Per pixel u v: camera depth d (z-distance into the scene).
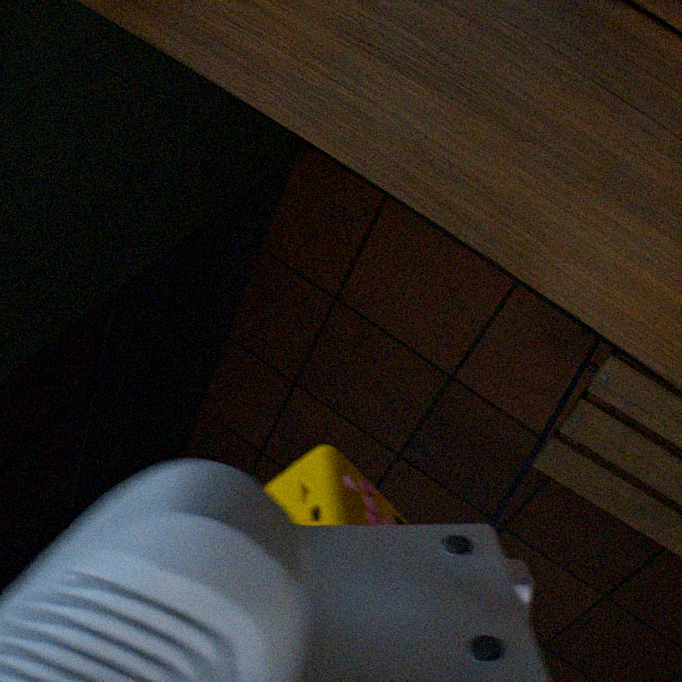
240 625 0.092
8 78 0.636
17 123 0.684
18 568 2.315
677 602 1.541
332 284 1.525
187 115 0.960
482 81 0.398
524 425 1.491
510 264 0.446
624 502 0.886
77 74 0.718
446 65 0.402
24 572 2.386
